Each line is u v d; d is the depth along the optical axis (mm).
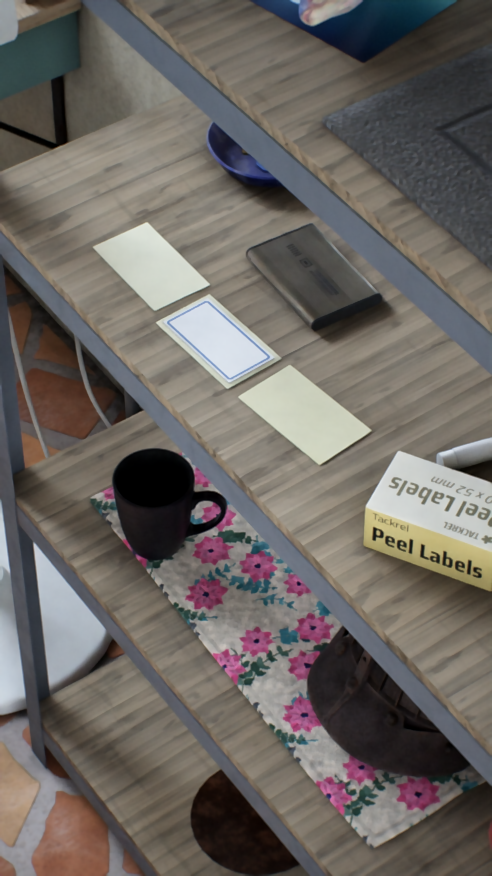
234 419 1887
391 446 1864
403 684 1733
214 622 2272
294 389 1911
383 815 2106
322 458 1853
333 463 1851
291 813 2113
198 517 2374
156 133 2161
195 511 2380
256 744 2170
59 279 2012
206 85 1575
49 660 2871
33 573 2564
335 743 2165
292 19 1603
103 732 2703
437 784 2131
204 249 2041
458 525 1736
